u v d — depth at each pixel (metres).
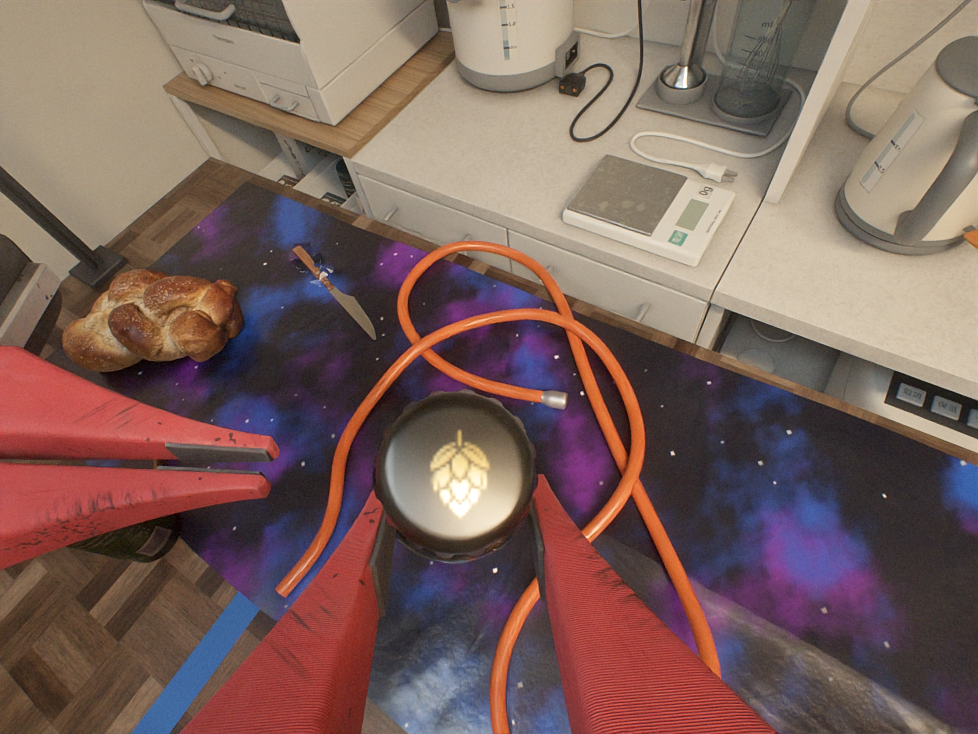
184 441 0.141
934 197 0.504
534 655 0.452
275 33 1.008
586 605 0.078
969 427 0.687
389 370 0.597
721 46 0.881
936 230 0.592
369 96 0.996
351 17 0.877
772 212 0.694
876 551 0.459
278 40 0.845
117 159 1.135
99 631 0.512
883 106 0.769
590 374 0.570
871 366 0.751
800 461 0.507
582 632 0.073
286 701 0.066
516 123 0.863
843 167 0.718
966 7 0.676
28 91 0.969
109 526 0.138
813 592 0.449
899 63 0.755
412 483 0.086
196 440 0.142
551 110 0.868
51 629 0.519
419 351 0.604
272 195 0.822
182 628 0.503
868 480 0.490
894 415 0.708
